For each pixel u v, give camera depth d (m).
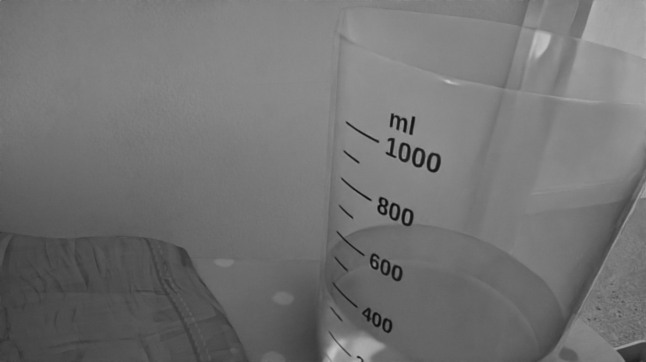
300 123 0.392
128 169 0.356
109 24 0.313
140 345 0.246
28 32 0.298
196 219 0.393
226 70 0.353
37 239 0.297
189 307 0.272
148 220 0.378
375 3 0.374
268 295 0.291
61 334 0.247
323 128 0.402
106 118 0.336
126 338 0.249
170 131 0.356
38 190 0.339
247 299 0.286
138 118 0.344
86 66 0.318
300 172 0.411
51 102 0.319
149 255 0.295
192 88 0.349
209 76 0.350
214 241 0.408
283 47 0.361
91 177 0.348
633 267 2.090
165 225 0.385
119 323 0.257
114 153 0.347
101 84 0.325
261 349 0.255
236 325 0.268
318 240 0.449
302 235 0.440
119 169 0.353
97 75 0.322
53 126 0.325
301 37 0.363
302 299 0.291
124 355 0.240
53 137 0.328
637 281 2.006
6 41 0.296
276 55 0.362
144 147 0.354
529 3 0.423
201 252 0.408
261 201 0.409
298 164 0.407
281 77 0.370
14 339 0.241
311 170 0.415
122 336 0.250
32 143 0.325
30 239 0.296
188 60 0.340
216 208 0.396
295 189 0.416
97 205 0.358
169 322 0.262
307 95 0.384
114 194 0.360
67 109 0.324
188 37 0.334
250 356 0.251
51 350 0.238
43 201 0.343
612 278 2.004
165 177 0.369
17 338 0.242
